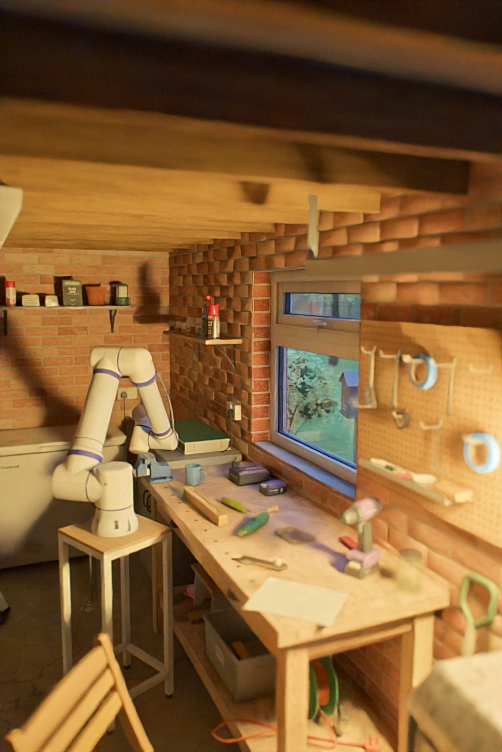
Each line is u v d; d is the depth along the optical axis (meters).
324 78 1.155
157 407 3.147
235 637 2.827
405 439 2.174
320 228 2.697
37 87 0.965
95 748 2.533
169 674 2.823
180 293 4.633
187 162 1.526
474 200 1.853
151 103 1.037
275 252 3.118
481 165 1.822
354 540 2.438
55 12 0.936
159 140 1.493
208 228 2.965
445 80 1.231
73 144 1.417
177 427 3.993
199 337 3.693
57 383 4.665
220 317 3.878
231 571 2.165
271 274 3.425
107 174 1.887
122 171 1.904
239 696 2.436
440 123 1.269
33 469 4.070
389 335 2.231
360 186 1.728
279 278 3.335
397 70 1.176
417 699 1.447
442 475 2.005
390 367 2.235
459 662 1.484
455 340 1.920
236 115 1.097
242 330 3.559
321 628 1.841
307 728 2.300
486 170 1.805
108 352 2.965
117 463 2.745
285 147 1.624
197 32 1.006
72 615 3.565
